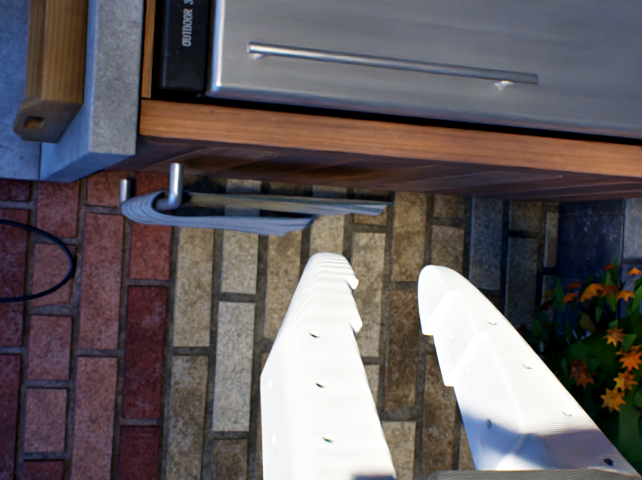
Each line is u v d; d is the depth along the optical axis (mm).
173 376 1841
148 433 1828
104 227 1806
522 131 1417
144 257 1826
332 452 157
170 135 1238
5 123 1732
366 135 1311
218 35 1219
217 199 1540
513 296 2037
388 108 1285
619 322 1388
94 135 1183
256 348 1890
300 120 1285
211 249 1862
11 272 1760
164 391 1844
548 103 1344
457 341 191
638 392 1244
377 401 1959
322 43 1254
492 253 2024
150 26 1231
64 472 1794
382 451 160
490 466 181
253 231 1688
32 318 1772
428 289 199
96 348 1802
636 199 1831
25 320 1774
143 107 1229
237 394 1875
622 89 1376
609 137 1446
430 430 1988
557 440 173
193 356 1852
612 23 1371
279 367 171
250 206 1637
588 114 1361
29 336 1773
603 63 1367
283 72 1240
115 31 1189
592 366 1282
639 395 1288
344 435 160
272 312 1896
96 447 1802
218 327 1868
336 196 1930
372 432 163
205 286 1858
